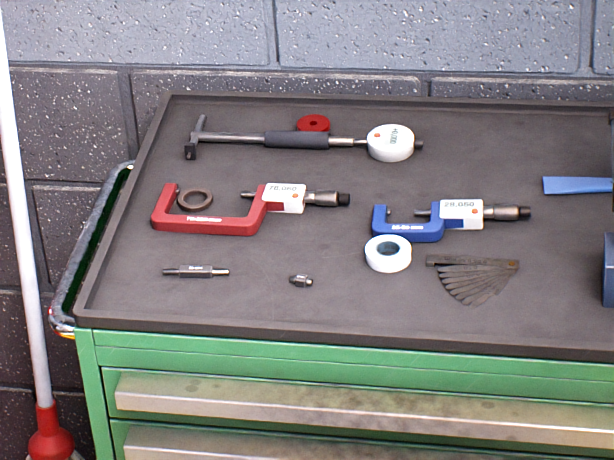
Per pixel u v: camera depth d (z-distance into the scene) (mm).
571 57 1911
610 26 1876
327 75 2007
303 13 1962
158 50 2043
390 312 1615
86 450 2491
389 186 1806
